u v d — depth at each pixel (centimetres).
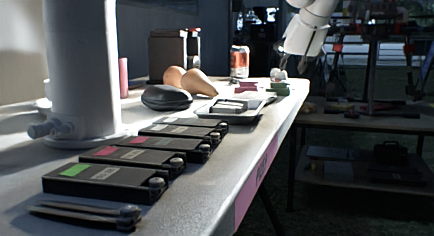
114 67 54.3
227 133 60.1
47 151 50.8
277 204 204.0
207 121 60.5
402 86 706.4
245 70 136.0
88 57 50.8
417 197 216.7
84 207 32.2
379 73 961.3
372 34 188.7
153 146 46.7
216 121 60.5
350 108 195.7
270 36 637.3
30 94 113.7
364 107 206.0
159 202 35.0
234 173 42.4
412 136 350.0
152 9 183.9
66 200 35.5
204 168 44.0
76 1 48.8
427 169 211.7
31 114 75.3
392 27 185.1
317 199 214.2
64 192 36.5
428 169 211.7
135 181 35.3
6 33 104.0
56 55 50.7
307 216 190.9
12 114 75.3
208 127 57.7
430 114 196.3
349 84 737.0
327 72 576.0
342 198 215.5
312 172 207.2
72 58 50.3
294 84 122.5
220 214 33.0
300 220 189.7
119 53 158.5
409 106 219.1
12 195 36.6
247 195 42.4
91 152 44.3
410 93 201.6
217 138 52.8
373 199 214.1
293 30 97.7
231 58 136.0
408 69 200.3
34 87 115.0
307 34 97.8
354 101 231.8
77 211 32.2
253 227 180.7
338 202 210.3
